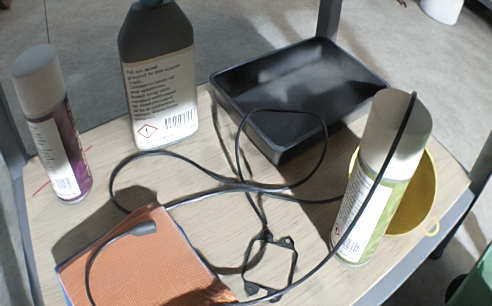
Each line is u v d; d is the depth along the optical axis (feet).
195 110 1.763
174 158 1.740
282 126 1.913
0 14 4.800
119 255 1.264
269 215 1.546
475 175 1.680
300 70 2.284
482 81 3.863
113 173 1.656
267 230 1.486
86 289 1.140
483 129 3.178
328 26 2.427
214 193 1.589
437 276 2.084
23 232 1.426
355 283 1.334
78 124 2.921
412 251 1.475
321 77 2.246
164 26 1.400
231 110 1.877
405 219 1.468
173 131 1.744
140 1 1.332
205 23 4.192
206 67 3.539
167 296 1.178
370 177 1.085
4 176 2.471
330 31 2.468
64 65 3.562
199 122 1.920
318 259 1.408
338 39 4.105
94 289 1.160
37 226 1.414
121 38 1.380
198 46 3.813
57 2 4.850
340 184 1.676
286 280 1.343
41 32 4.154
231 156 1.766
